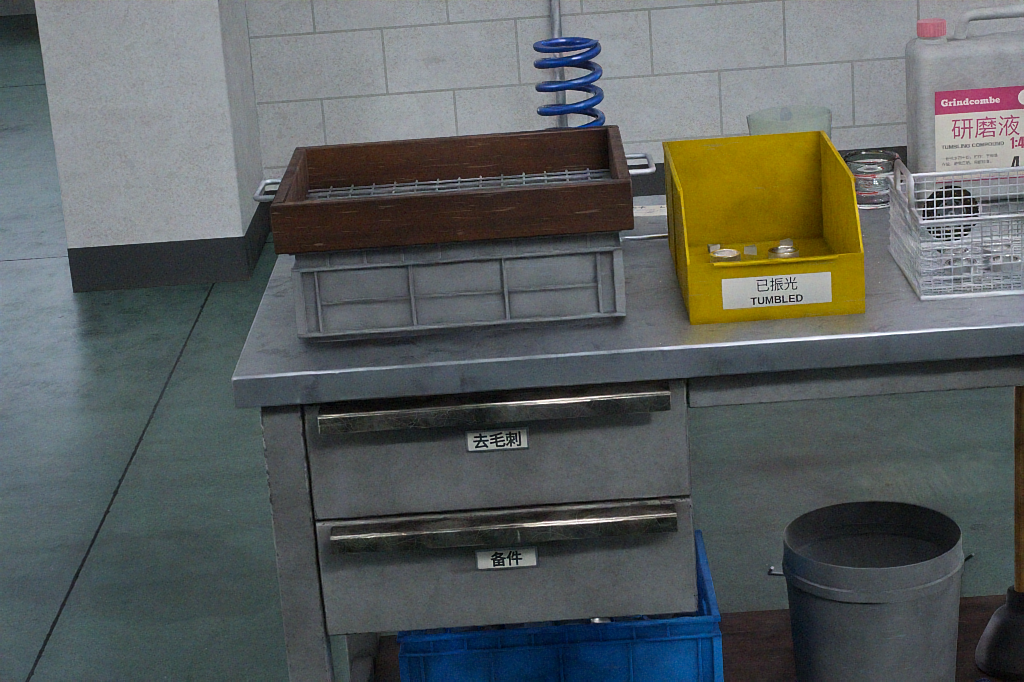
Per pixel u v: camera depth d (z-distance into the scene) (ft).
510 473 8.625
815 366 8.428
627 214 8.551
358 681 10.940
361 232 8.569
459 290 8.719
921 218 9.450
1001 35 10.102
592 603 8.792
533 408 8.427
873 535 10.374
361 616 8.807
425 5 21.456
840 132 21.843
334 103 21.743
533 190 8.521
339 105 21.749
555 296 8.728
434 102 21.743
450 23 21.508
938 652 9.818
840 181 9.027
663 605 8.796
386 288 8.716
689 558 8.735
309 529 8.712
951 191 9.476
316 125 21.809
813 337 8.400
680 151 9.604
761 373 8.556
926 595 9.652
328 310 8.742
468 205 8.538
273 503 8.678
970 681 10.360
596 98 9.767
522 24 21.514
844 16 21.498
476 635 9.550
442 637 9.552
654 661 9.618
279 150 21.883
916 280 8.841
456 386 8.448
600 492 8.650
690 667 9.627
